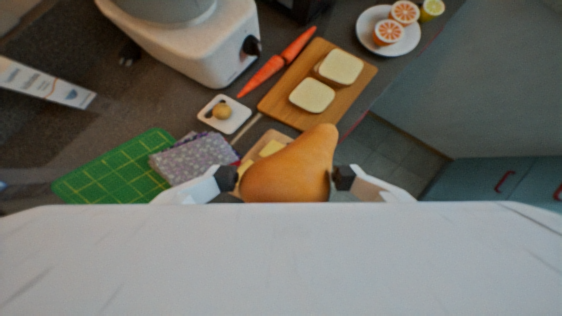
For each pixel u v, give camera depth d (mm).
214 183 90
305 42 395
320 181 95
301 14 370
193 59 266
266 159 104
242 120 378
